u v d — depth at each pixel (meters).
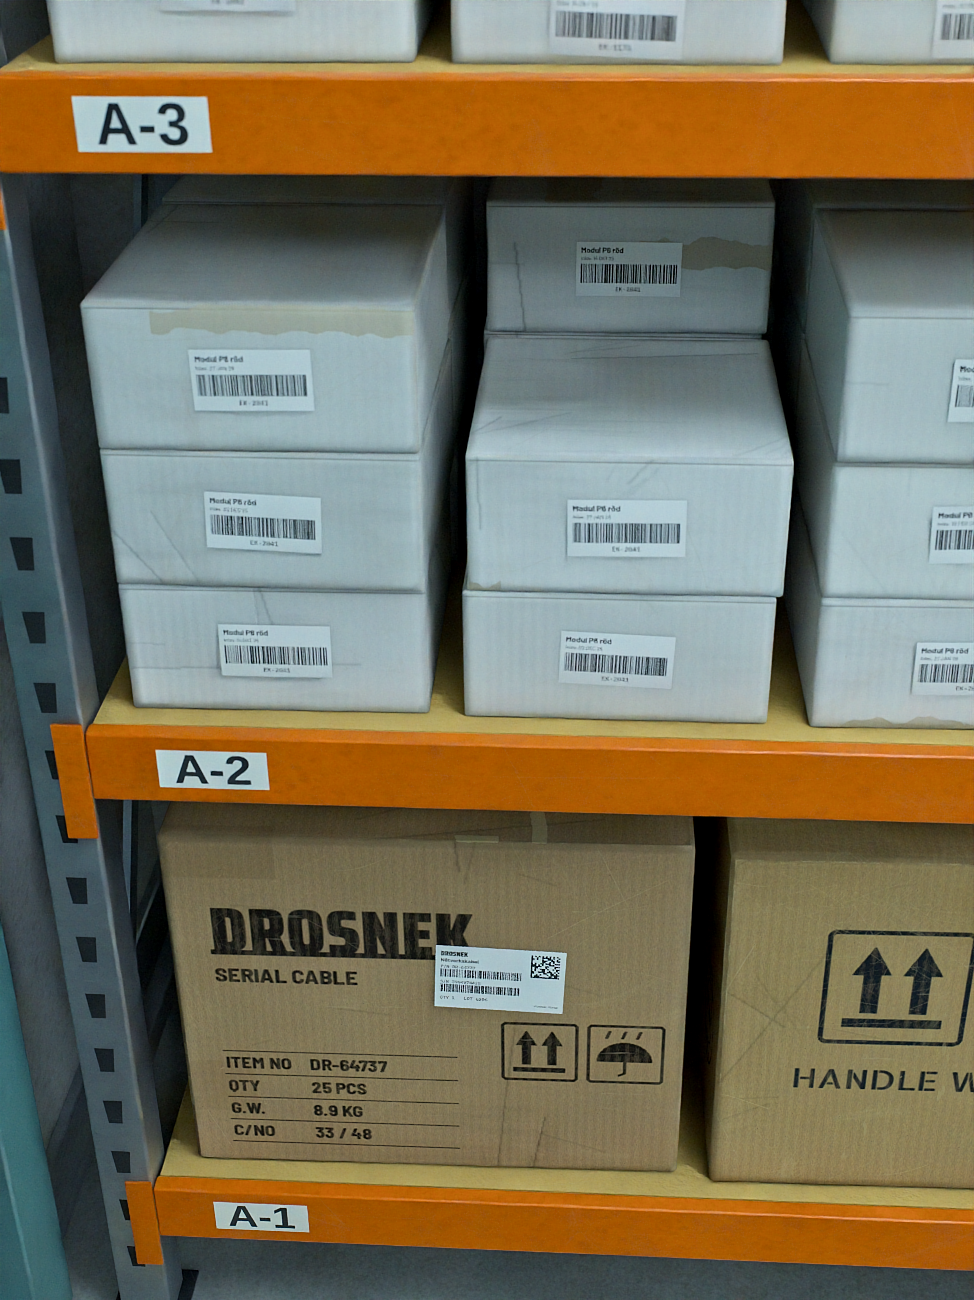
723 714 1.099
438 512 1.145
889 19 0.888
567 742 1.085
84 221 1.452
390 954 1.216
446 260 1.166
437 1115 1.291
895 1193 1.289
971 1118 1.256
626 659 1.083
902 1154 1.277
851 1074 1.240
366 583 1.067
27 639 1.069
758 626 1.066
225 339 0.996
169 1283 1.360
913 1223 1.267
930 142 0.885
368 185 1.194
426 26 0.985
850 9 0.888
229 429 1.023
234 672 1.107
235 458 1.031
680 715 1.101
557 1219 1.288
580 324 1.196
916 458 1.003
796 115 0.882
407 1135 1.303
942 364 0.975
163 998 1.371
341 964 1.223
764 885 1.161
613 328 1.196
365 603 1.079
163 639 1.099
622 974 1.214
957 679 1.073
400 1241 1.311
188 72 0.900
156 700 1.122
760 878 1.159
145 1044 1.270
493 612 1.073
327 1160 1.319
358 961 1.221
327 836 1.173
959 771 1.071
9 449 1.005
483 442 1.039
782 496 1.023
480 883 1.181
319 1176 1.309
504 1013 1.238
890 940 1.179
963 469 1.008
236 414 1.018
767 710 1.097
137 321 0.994
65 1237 1.452
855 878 1.155
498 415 1.075
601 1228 1.290
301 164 0.910
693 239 1.163
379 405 1.010
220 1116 1.304
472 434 1.049
